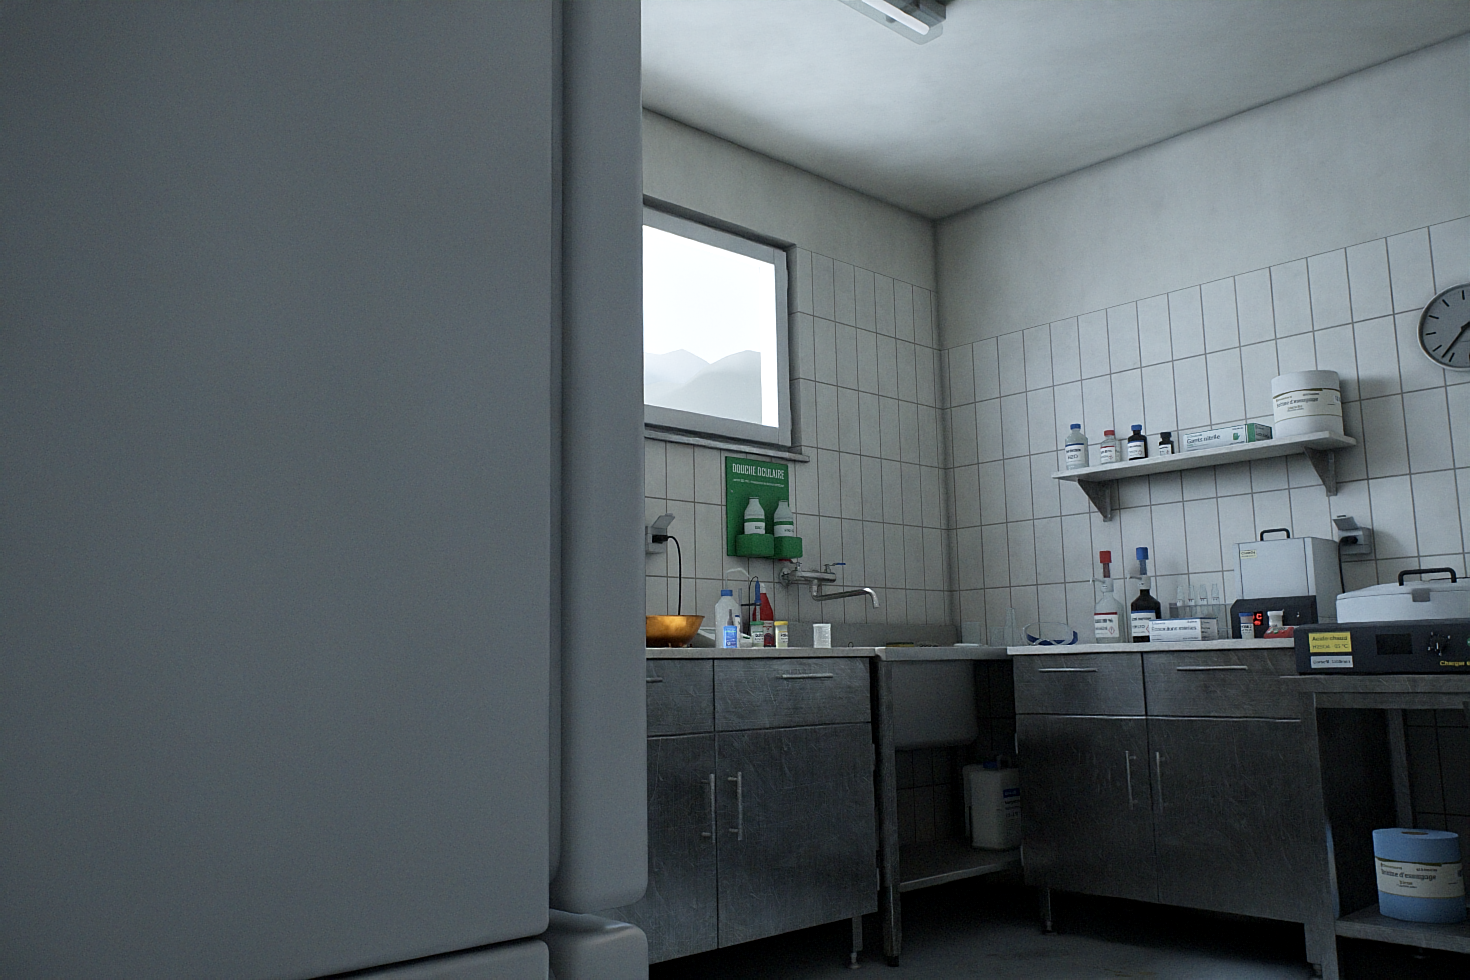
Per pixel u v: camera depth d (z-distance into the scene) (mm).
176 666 466
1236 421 4004
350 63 549
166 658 464
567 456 616
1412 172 3667
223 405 490
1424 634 2867
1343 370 3766
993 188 4689
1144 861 3478
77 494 449
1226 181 4102
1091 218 4478
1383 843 3000
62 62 464
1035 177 4591
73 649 442
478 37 600
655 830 2889
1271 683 3256
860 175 4541
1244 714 3302
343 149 541
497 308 588
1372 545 3659
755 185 4294
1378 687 2903
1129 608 4229
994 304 4768
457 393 567
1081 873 3621
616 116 657
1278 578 3588
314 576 508
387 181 555
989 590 4668
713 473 3983
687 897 2931
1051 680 3754
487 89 600
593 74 649
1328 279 3824
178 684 466
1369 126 3772
